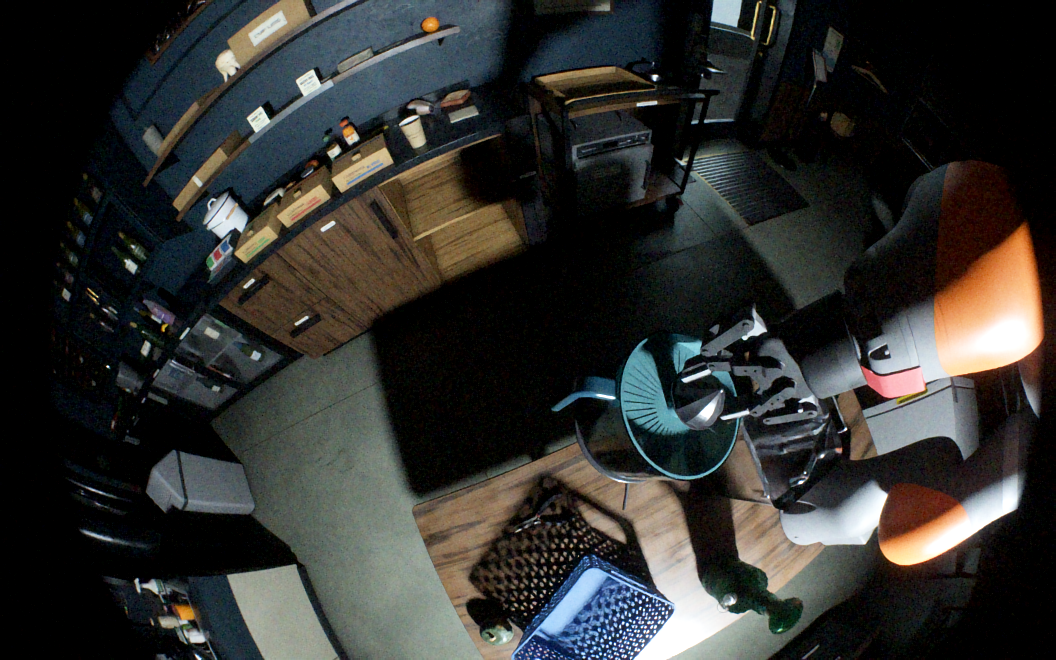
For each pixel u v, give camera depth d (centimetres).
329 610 103.4
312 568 114.0
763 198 181.4
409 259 127.7
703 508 54.1
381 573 114.5
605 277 164.1
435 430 141.5
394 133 96.7
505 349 153.8
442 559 54.9
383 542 121.2
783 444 36.6
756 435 37.8
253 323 104.3
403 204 125.7
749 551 48.3
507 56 98.4
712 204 180.4
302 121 80.9
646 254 167.7
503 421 140.5
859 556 82.7
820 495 40.7
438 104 103.2
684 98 99.8
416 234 123.0
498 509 58.7
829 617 71.3
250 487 133.9
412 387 150.9
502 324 159.3
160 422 104.3
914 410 58.9
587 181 134.5
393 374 154.8
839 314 13.8
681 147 188.0
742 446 38.1
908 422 61.4
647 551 52.2
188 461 89.3
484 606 50.1
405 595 109.8
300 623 77.4
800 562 43.9
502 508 58.7
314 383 158.0
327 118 87.3
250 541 118.2
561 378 145.6
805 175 193.6
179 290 92.9
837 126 160.6
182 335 83.8
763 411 24.1
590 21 88.6
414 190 136.5
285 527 123.7
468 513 58.7
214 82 33.0
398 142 92.3
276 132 76.7
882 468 29.0
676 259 164.9
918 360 8.1
